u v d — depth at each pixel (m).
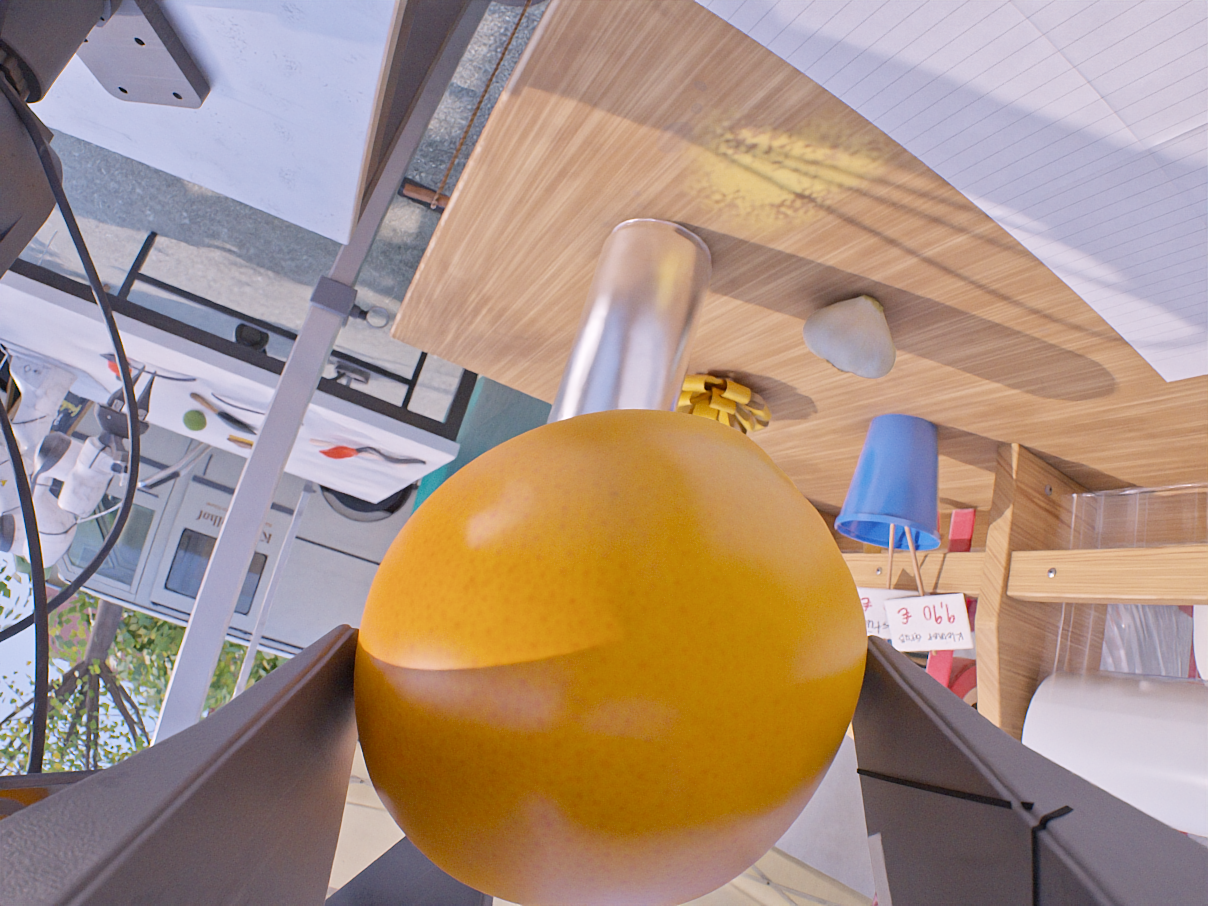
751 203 0.289
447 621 0.065
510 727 0.060
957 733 0.063
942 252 0.279
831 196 0.269
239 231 2.325
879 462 0.439
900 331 0.350
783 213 0.289
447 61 0.874
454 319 0.510
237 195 0.427
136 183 2.129
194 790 0.052
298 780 0.071
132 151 0.397
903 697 0.073
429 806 0.067
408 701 0.066
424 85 0.487
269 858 0.063
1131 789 0.316
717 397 0.460
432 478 3.120
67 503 1.325
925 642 0.460
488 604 0.064
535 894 0.067
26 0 0.203
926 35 0.182
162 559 4.510
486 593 0.065
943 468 0.516
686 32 0.211
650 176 0.291
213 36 0.277
